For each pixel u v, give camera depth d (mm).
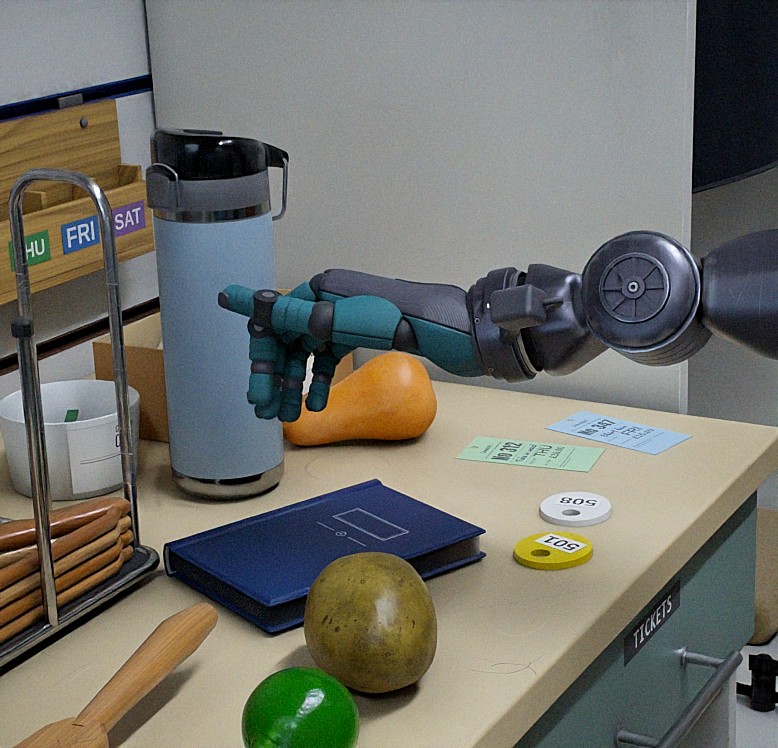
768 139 1415
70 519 1041
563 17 1325
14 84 1388
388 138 1431
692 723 1108
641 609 1075
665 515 1151
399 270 1461
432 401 1289
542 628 996
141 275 1559
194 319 1157
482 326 957
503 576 1066
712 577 1234
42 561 979
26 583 983
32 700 937
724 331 914
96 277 1504
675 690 1189
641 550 1097
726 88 1424
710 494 1185
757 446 1272
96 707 846
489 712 904
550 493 1196
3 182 1371
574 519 1138
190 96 1518
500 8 1349
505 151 1381
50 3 1414
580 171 1354
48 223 1380
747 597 1315
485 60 1367
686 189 1321
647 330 918
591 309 931
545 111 1354
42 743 820
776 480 2349
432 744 875
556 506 1161
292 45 1452
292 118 1472
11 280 1350
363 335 972
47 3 1411
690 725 1105
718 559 1241
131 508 1085
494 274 969
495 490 1205
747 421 2346
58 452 1200
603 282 925
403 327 971
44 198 1383
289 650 980
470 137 1393
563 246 1379
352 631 889
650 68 1302
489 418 1352
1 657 956
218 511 1186
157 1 1507
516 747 957
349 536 1075
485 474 1235
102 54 1477
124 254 1469
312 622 915
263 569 1032
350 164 1456
